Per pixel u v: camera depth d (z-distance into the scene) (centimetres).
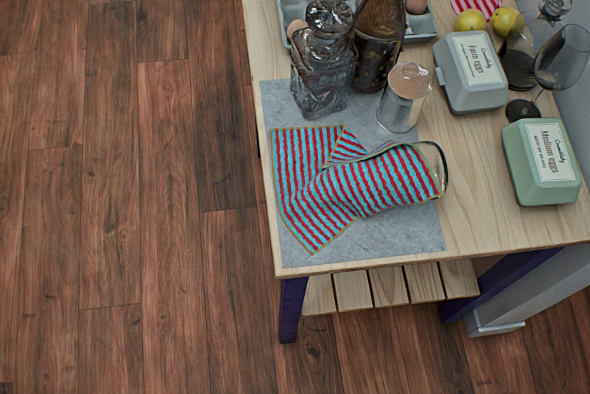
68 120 192.8
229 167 187.1
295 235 92.3
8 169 184.4
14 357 159.5
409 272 136.4
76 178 183.8
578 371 162.5
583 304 171.2
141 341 162.9
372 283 135.0
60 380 157.5
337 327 166.3
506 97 99.5
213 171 186.3
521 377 161.7
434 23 108.1
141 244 175.1
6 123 191.7
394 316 168.2
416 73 93.6
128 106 195.8
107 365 159.8
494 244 93.1
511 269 118.1
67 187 182.3
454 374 161.7
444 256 92.0
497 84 97.2
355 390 159.1
